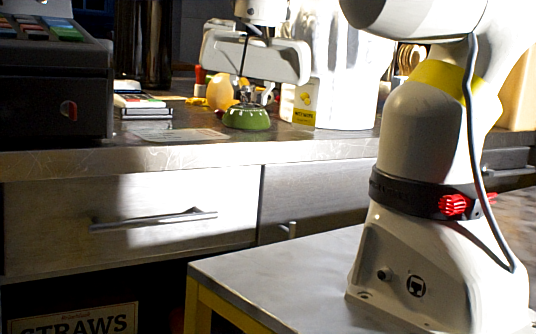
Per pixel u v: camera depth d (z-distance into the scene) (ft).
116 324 3.443
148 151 2.846
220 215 3.247
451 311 1.939
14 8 3.063
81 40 2.826
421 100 2.019
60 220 2.768
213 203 3.203
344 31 3.592
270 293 2.162
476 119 2.017
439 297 1.967
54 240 2.775
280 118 4.053
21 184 2.632
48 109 2.611
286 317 1.994
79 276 4.448
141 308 4.044
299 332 1.905
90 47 2.766
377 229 2.124
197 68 4.664
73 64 2.697
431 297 1.989
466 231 2.015
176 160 2.939
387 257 2.105
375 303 2.083
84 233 2.847
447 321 1.954
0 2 3.027
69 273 2.925
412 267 2.032
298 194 3.511
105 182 2.842
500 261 1.987
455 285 1.919
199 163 3.013
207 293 2.291
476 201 2.020
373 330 1.956
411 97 2.046
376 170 2.176
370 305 2.080
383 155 2.145
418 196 2.036
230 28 3.496
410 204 2.048
